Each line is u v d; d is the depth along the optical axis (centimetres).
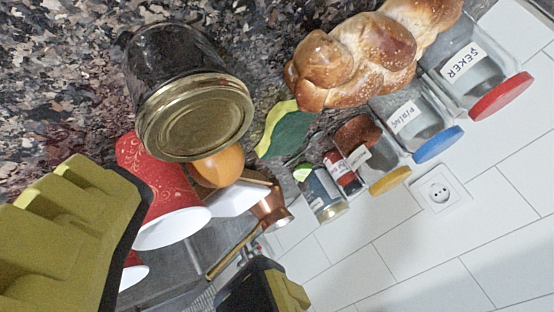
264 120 42.8
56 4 19.2
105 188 6.1
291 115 39.9
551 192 45.3
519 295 49.9
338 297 78.8
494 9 47.6
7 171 28.2
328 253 79.4
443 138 44.7
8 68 21.0
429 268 60.3
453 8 32.2
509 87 38.0
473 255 54.2
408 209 61.9
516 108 47.1
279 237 93.3
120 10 21.4
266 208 60.2
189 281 106.3
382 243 67.3
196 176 35.5
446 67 42.2
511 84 38.0
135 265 34.3
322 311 83.7
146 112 19.9
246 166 52.4
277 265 9.5
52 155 29.3
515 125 47.5
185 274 105.0
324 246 80.1
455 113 53.4
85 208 5.3
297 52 30.6
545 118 44.8
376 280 69.7
